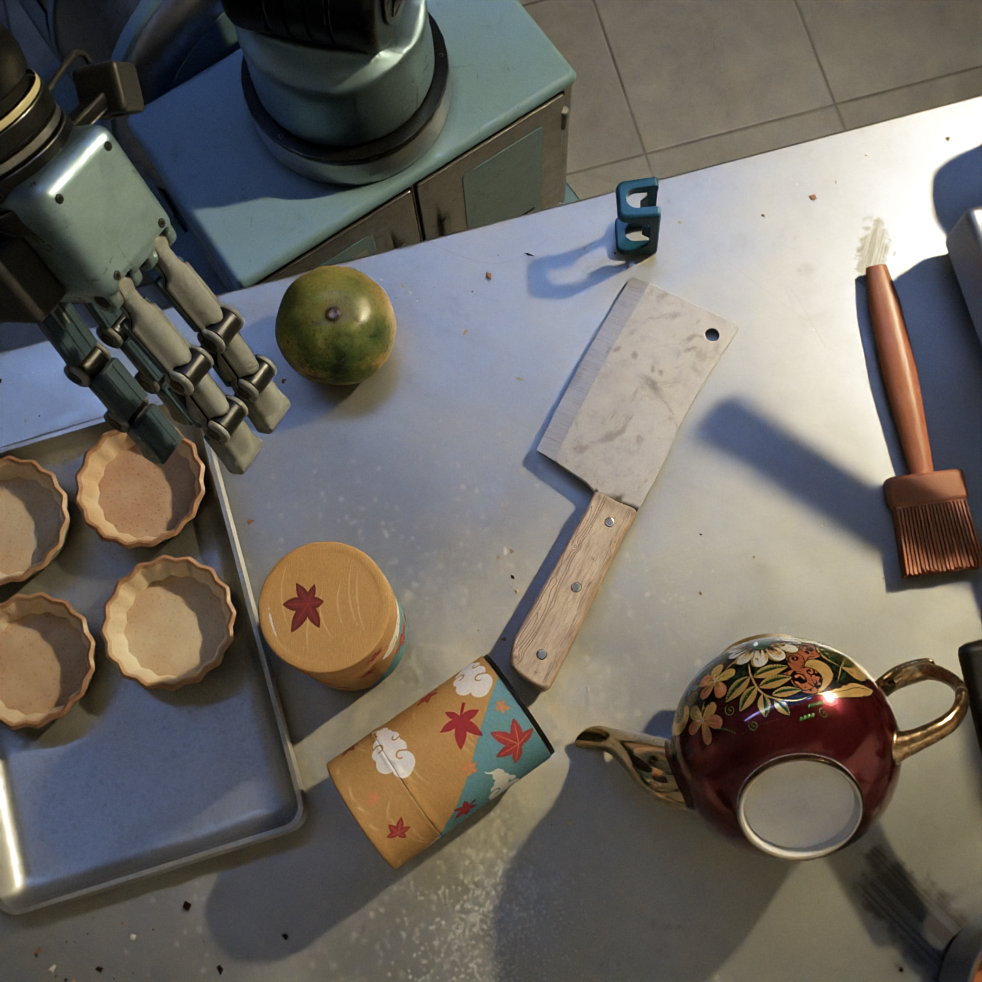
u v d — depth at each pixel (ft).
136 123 4.102
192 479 2.769
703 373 2.792
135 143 4.421
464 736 2.387
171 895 2.573
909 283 2.855
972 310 2.755
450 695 2.442
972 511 2.717
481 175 4.287
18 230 1.747
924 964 2.491
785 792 2.209
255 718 2.654
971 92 6.244
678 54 6.355
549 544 2.731
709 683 2.302
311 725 2.651
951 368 2.801
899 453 2.756
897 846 2.549
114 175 1.779
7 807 2.618
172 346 1.903
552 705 2.644
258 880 2.575
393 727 2.446
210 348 1.984
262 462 2.801
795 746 2.176
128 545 2.678
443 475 2.779
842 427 2.775
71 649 2.683
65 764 2.643
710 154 6.208
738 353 2.827
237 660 2.686
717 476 2.757
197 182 4.040
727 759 2.220
